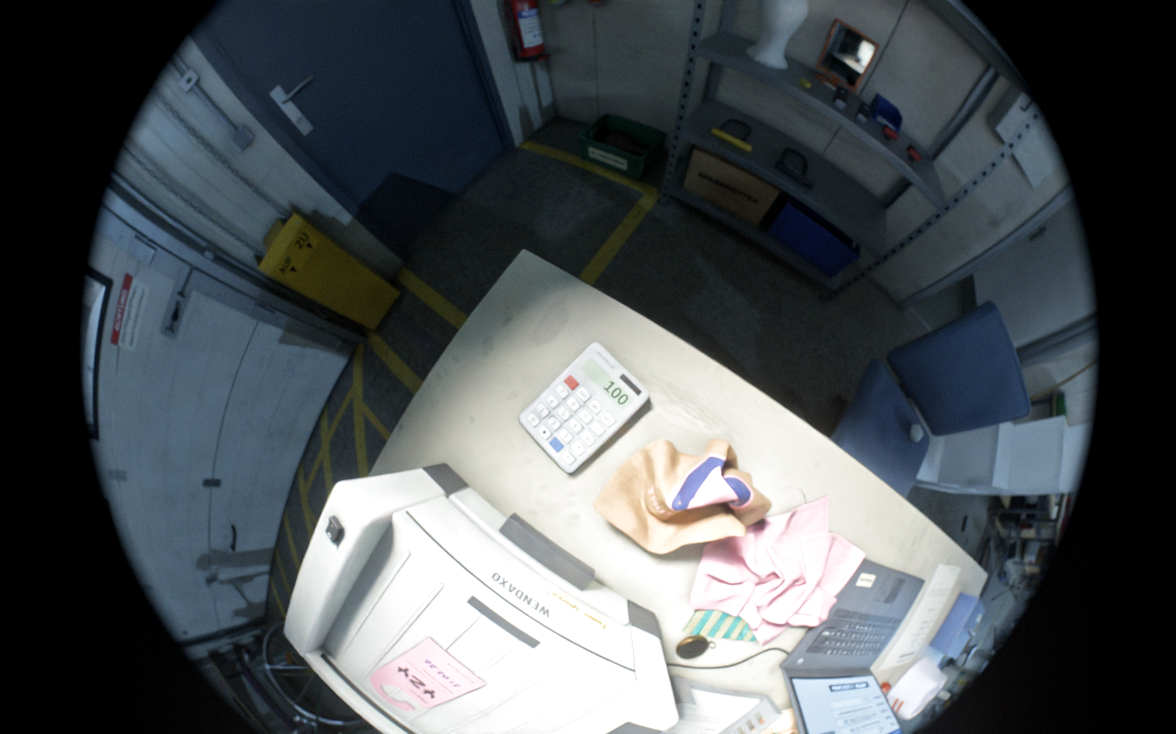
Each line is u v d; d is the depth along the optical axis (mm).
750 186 988
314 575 140
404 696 123
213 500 485
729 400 360
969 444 462
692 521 289
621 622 233
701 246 1275
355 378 1209
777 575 265
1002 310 596
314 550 148
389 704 114
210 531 420
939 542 225
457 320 1249
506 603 179
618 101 1294
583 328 398
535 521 333
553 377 383
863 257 1122
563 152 1503
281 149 482
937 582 187
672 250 1276
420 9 518
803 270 1104
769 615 236
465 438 367
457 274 1315
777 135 903
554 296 413
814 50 497
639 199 1368
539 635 161
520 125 1442
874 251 742
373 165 912
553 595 225
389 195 1085
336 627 148
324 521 156
